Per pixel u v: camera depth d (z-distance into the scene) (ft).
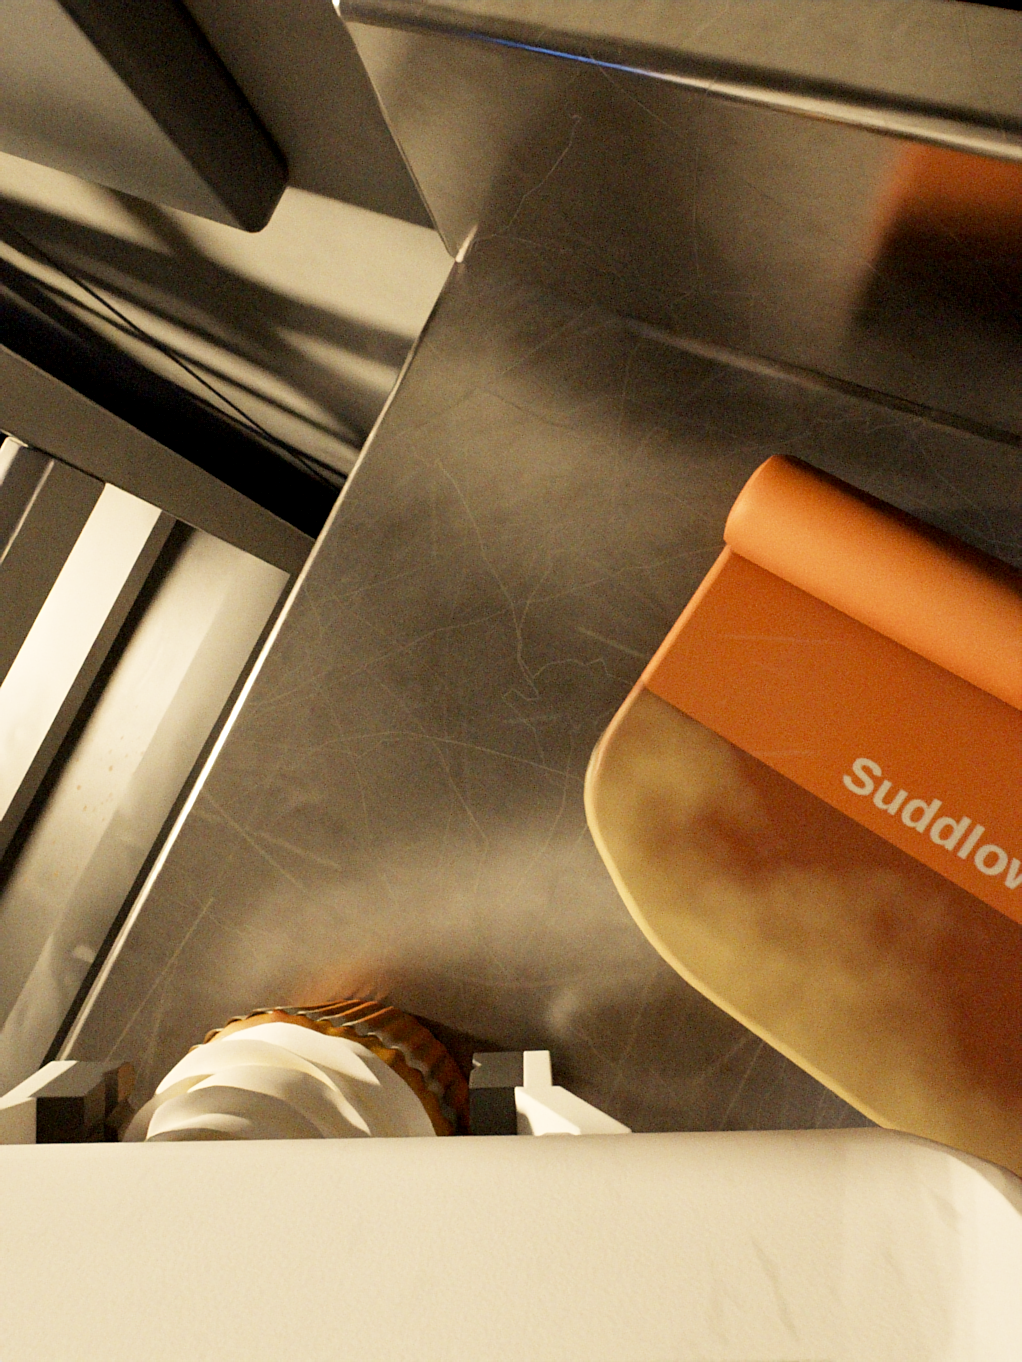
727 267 0.475
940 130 0.330
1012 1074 0.443
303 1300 0.237
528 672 0.568
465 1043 0.539
